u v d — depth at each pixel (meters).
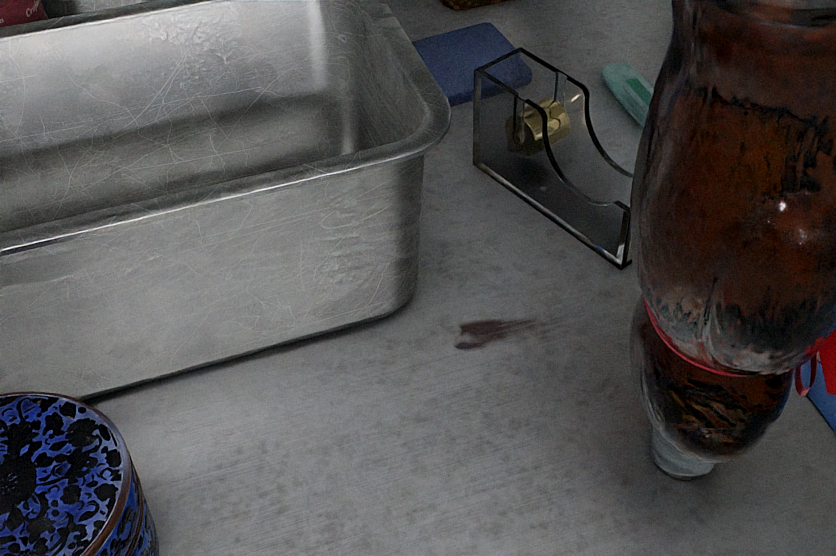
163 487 0.467
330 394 0.502
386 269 0.501
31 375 0.470
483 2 0.749
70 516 0.388
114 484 0.397
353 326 0.533
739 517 0.450
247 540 0.447
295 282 0.486
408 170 0.463
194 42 0.542
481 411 0.493
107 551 0.386
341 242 0.478
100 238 0.429
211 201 0.421
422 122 0.458
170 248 0.445
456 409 0.494
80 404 0.425
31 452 0.409
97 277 0.443
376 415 0.492
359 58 0.555
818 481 0.462
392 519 0.452
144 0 0.662
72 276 0.438
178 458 0.478
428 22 0.740
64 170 0.563
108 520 0.386
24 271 0.427
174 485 0.467
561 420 0.488
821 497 0.457
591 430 0.484
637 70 0.691
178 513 0.457
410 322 0.534
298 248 0.471
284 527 0.451
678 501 0.456
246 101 0.573
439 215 0.593
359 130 0.588
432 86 0.474
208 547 0.445
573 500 0.457
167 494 0.464
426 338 0.526
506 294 0.547
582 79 0.686
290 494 0.462
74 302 0.448
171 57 0.543
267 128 0.588
